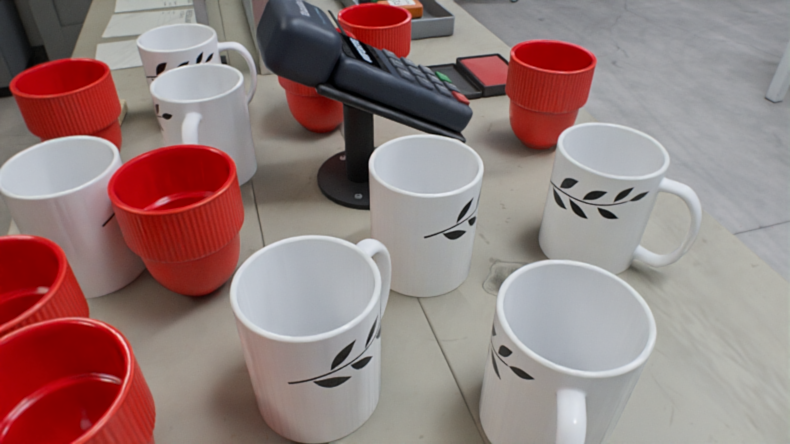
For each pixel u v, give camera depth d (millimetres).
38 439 298
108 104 517
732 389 371
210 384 370
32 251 335
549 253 467
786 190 2174
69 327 282
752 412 357
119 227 415
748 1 4093
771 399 364
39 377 292
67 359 295
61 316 305
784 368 384
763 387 372
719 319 419
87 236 396
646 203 414
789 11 3937
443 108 488
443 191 460
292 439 338
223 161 406
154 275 403
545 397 281
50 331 281
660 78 2974
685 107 2714
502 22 3608
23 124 2505
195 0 654
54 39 2829
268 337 280
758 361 389
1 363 272
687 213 522
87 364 300
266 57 424
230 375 375
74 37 2855
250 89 645
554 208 445
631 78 2967
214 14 935
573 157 469
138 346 393
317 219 508
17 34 2791
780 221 2018
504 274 455
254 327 283
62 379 300
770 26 3672
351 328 286
